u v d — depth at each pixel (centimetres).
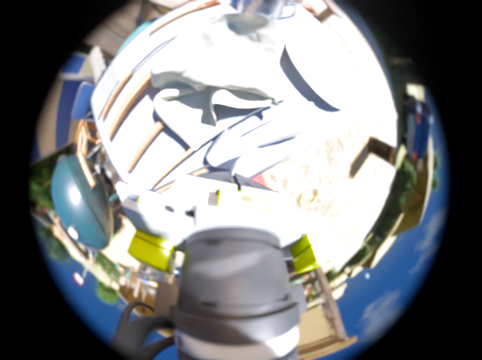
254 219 5.1
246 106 17.4
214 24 5.3
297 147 23.8
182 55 9.5
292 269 144.9
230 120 20.4
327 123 21.0
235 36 8.2
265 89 14.6
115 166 20.8
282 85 17.2
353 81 11.8
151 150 21.1
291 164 100.7
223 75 11.8
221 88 13.9
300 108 19.3
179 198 6.1
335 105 16.7
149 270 105.6
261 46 10.1
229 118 20.2
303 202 123.9
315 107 19.3
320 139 22.9
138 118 17.0
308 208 130.0
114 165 20.6
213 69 11.1
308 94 17.9
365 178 122.3
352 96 14.6
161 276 184.4
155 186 25.3
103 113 11.0
